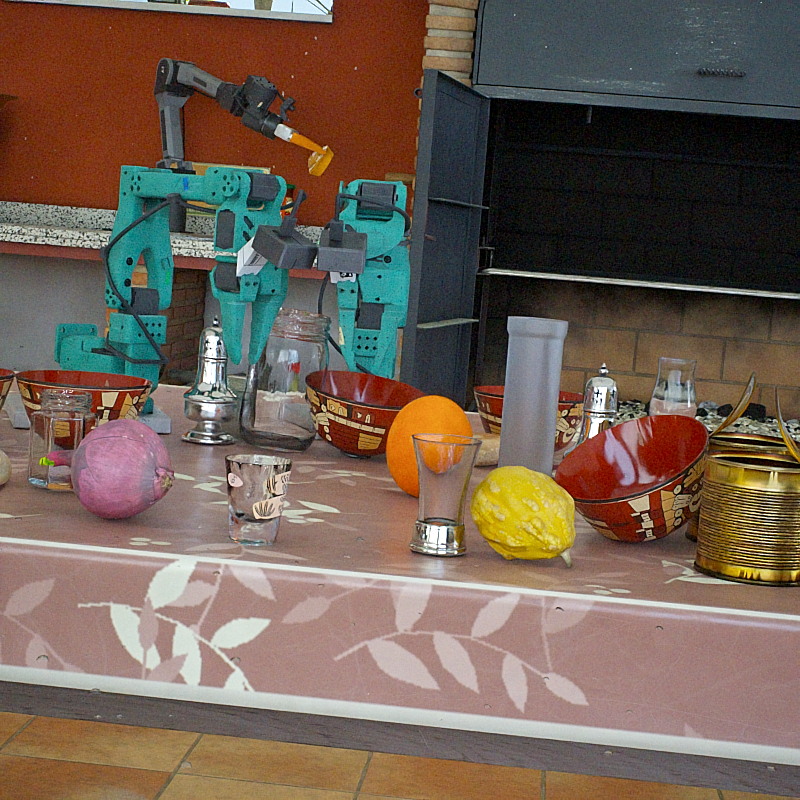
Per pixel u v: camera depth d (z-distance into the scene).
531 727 0.981
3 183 4.250
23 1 4.188
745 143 3.946
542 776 2.896
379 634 0.982
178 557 0.982
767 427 3.681
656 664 0.968
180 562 0.978
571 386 4.043
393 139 4.143
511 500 1.062
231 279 1.434
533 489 1.066
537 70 3.432
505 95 3.443
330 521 1.186
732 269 3.982
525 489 1.066
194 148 4.193
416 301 2.977
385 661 0.986
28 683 1.077
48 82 4.212
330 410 1.484
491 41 3.435
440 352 3.315
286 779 2.768
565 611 0.960
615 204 3.990
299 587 0.974
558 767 1.049
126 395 1.387
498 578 1.008
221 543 1.059
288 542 1.089
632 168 3.977
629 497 1.143
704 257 3.982
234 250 1.423
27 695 1.078
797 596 1.043
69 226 4.223
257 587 0.978
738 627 0.952
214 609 0.988
